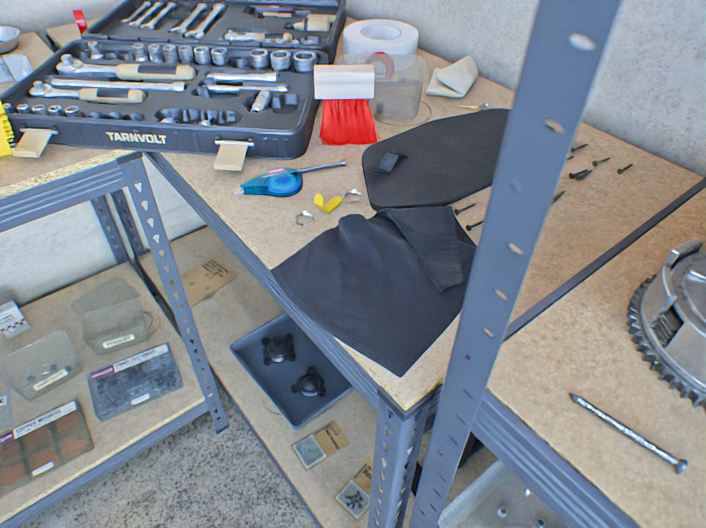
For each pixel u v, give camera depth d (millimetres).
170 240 1705
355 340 520
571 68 212
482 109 874
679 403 377
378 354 508
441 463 482
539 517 768
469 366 371
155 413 1235
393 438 525
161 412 1237
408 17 1093
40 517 1239
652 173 746
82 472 1141
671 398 380
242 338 1358
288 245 625
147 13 1143
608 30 194
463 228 652
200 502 1268
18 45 1069
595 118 856
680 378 380
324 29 1072
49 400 1258
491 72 983
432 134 796
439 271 573
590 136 821
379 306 553
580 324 431
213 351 1369
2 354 1355
